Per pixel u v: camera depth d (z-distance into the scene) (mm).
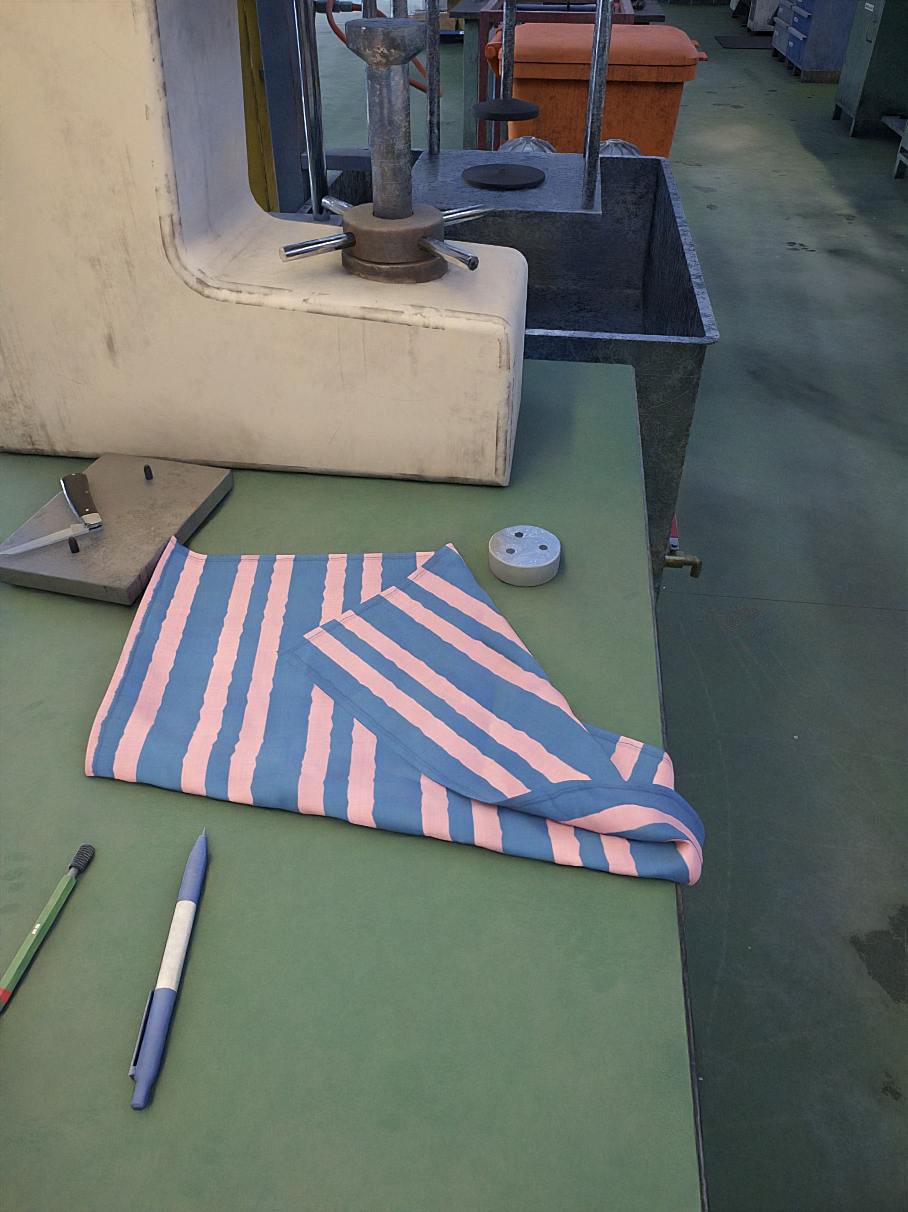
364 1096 380
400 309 678
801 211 4256
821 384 2762
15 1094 380
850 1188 1049
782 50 7775
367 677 577
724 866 1395
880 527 2142
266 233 781
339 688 569
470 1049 396
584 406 889
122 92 601
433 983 419
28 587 656
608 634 617
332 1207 348
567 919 446
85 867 468
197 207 690
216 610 634
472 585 641
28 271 690
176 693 567
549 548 663
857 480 2312
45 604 640
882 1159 1074
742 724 1633
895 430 2528
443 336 681
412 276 711
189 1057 392
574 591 654
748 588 1952
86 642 608
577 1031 402
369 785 498
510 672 578
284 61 1453
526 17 2860
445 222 750
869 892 1360
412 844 480
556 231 1827
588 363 970
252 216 791
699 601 1916
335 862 471
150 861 471
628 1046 397
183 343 712
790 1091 1134
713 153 5191
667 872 458
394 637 610
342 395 723
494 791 502
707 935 1303
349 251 717
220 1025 403
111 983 419
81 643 607
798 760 1566
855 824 1459
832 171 4868
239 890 458
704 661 1767
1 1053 393
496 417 718
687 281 1220
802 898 1352
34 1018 406
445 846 479
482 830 475
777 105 6364
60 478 777
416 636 611
